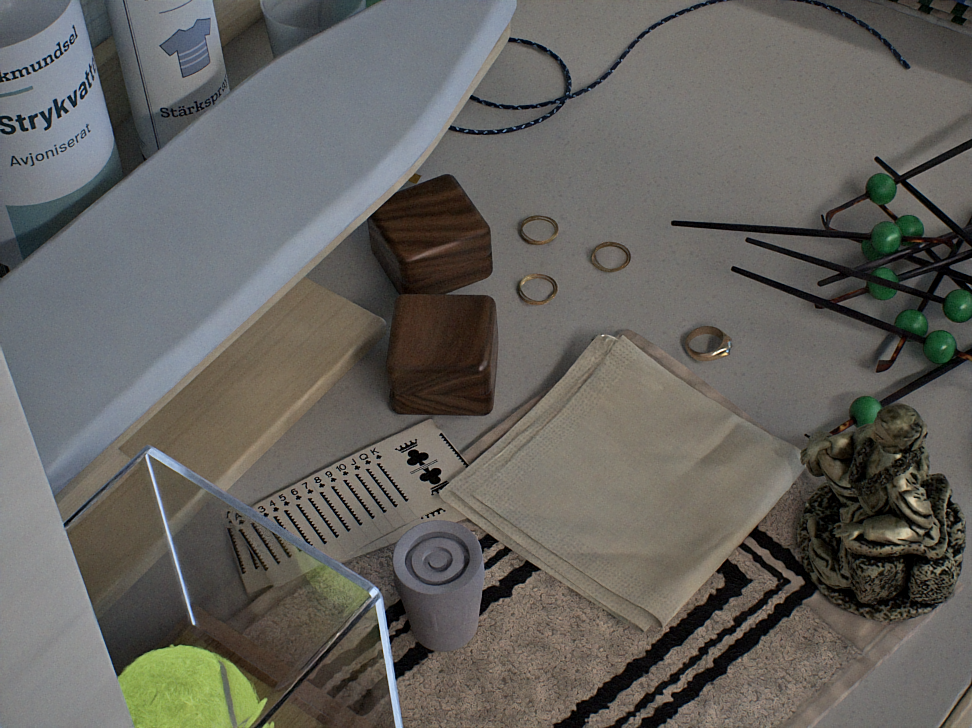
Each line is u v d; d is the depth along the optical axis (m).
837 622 0.893
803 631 0.890
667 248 1.071
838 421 0.980
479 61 1.019
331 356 1.011
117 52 1.053
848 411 0.985
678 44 1.193
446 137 1.143
